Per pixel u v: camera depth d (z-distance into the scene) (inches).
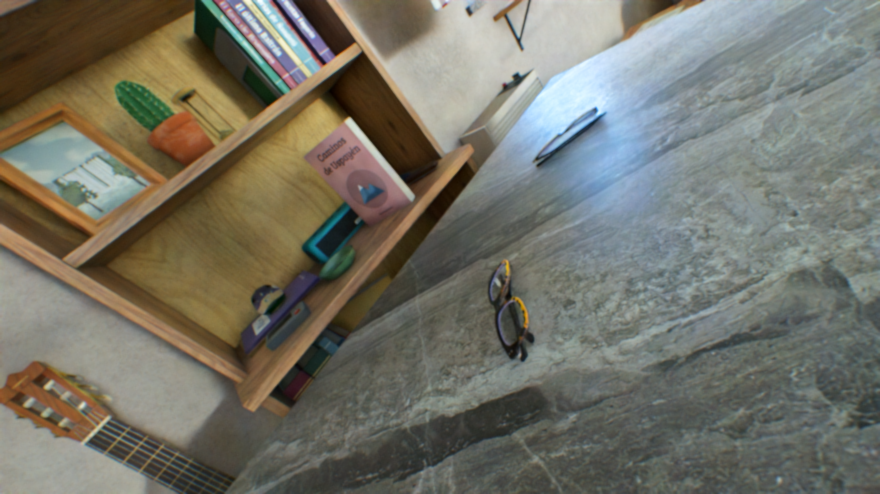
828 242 9.59
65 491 26.77
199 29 28.46
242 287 33.12
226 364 24.45
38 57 22.27
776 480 7.06
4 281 24.72
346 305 34.32
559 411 10.86
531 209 20.72
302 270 36.46
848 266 8.91
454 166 32.52
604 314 12.38
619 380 10.41
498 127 46.94
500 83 55.15
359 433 15.88
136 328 29.10
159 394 30.11
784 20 18.57
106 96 27.16
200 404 31.92
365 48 30.34
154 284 29.16
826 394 7.50
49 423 24.15
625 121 21.33
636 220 14.72
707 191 13.49
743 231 11.38
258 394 22.78
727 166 13.77
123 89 22.69
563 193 19.80
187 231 30.45
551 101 32.61
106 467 28.15
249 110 33.17
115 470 28.48
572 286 14.28
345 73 33.94
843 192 10.31
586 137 23.00
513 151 29.40
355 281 26.74
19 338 25.20
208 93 31.17
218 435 32.83
